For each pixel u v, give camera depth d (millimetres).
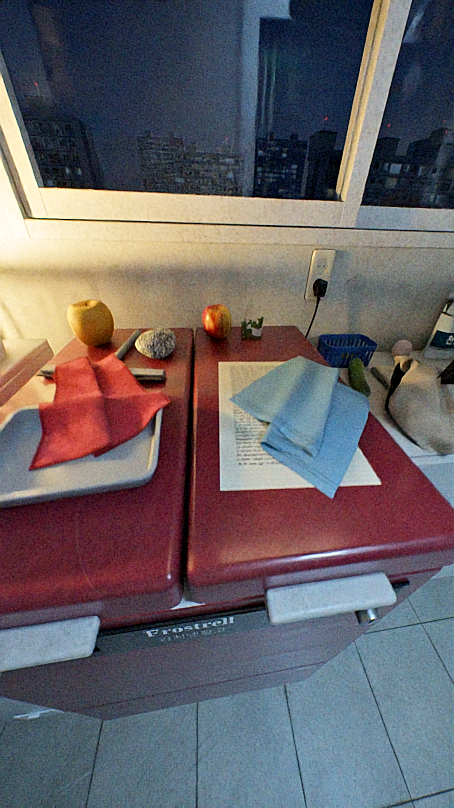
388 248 679
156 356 491
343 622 368
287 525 241
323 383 434
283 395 400
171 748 657
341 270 696
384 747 668
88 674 346
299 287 708
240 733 679
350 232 641
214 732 679
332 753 658
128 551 218
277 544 227
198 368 484
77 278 624
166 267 636
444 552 237
